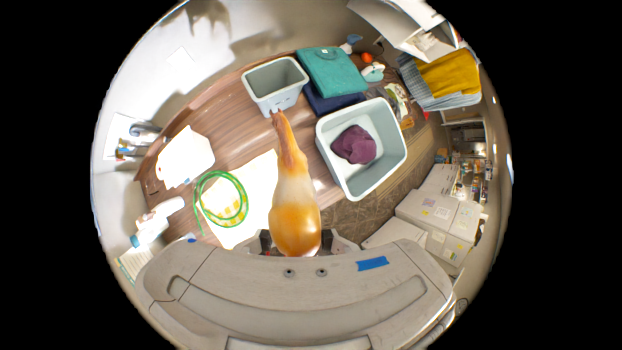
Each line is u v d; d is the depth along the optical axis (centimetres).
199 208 40.6
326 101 42.0
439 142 212.9
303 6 13.6
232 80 35.8
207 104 37.1
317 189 48.4
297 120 44.6
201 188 39.5
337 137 47.4
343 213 163.5
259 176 44.2
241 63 35.8
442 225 78.1
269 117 42.7
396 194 180.8
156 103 18.6
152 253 21.2
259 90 35.5
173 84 19.7
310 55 32.0
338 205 160.8
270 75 30.5
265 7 11.0
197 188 40.0
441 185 136.9
